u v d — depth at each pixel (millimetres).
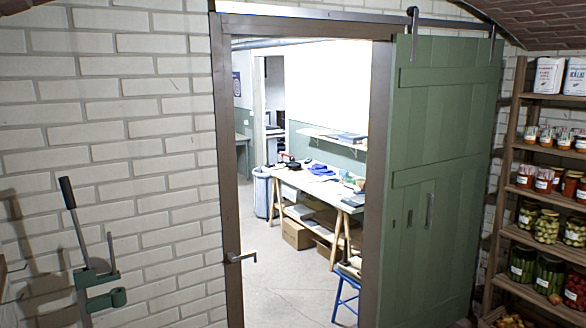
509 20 2094
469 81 2258
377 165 2173
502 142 2645
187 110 1463
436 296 2622
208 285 1685
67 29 1204
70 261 1358
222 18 1452
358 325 2610
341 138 3815
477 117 2413
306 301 3124
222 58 1487
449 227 2519
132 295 1509
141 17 1308
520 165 2314
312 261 3754
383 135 2098
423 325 2615
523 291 2392
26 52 1160
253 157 6207
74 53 1228
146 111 1384
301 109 4771
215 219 1631
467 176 2500
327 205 4588
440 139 2261
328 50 4139
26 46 1158
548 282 2302
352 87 3893
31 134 1213
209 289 1692
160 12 1338
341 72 4006
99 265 1235
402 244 2288
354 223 3788
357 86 3826
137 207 1443
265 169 4273
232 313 1783
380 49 2024
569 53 2222
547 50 2318
